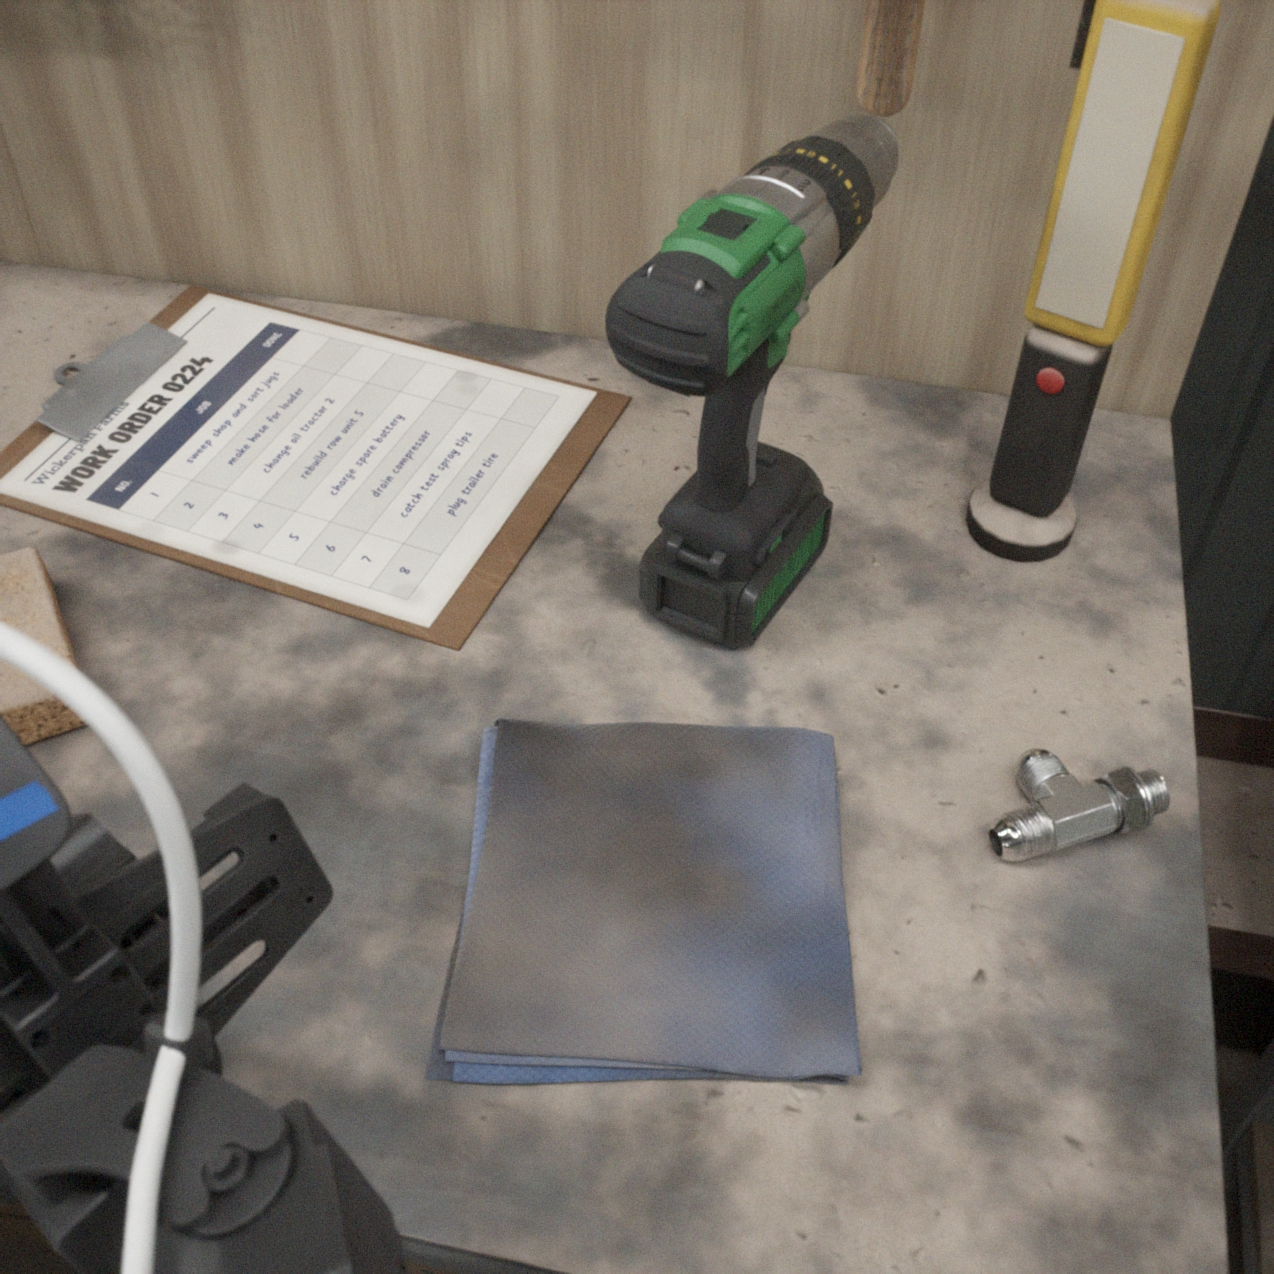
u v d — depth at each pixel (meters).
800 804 0.639
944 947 0.601
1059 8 0.707
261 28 0.807
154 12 0.813
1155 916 0.613
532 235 0.867
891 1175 0.532
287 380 0.865
